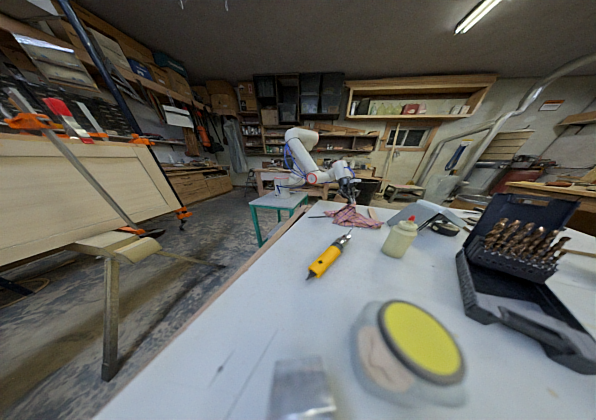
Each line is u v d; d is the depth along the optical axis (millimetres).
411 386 177
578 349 185
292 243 467
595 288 324
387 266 376
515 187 1423
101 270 1019
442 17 1271
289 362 152
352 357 201
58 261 1094
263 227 1704
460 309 270
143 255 505
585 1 1120
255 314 253
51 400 480
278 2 1181
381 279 334
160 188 711
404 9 1212
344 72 2109
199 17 1325
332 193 2940
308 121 2801
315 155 3157
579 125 2224
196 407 158
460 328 239
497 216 378
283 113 2476
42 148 410
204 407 158
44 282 907
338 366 192
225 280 962
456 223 497
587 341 194
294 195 1143
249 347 209
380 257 410
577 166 2243
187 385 173
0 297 814
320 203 894
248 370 187
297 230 552
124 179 586
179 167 2064
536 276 283
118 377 533
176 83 1917
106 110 1593
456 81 2057
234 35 1513
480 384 179
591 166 2059
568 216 311
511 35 1433
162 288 893
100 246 468
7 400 478
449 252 440
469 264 388
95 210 524
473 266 381
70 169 462
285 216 2040
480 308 236
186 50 1745
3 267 981
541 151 2606
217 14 1293
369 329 222
